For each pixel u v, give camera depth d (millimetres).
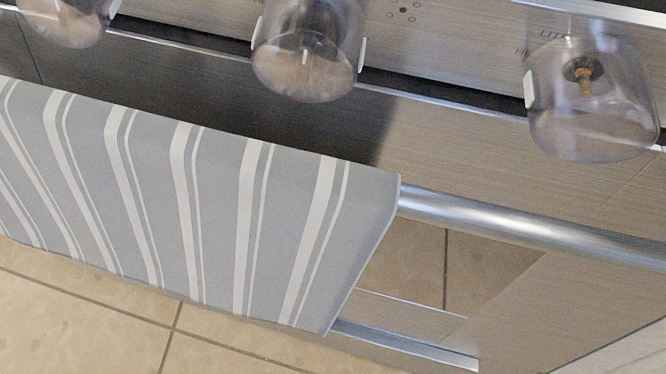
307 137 453
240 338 957
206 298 626
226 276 546
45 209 589
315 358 930
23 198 582
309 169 379
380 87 386
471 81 367
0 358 945
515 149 385
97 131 413
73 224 588
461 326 649
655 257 329
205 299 630
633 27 299
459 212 357
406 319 683
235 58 409
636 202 386
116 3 382
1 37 488
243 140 397
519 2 312
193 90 454
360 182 371
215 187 414
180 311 994
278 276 506
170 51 426
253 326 970
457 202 361
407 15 344
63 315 993
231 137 399
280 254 467
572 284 498
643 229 406
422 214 363
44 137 442
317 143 455
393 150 430
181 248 540
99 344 958
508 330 618
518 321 592
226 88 438
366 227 387
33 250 1077
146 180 449
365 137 428
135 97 490
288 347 944
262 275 514
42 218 615
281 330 895
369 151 440
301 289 517
